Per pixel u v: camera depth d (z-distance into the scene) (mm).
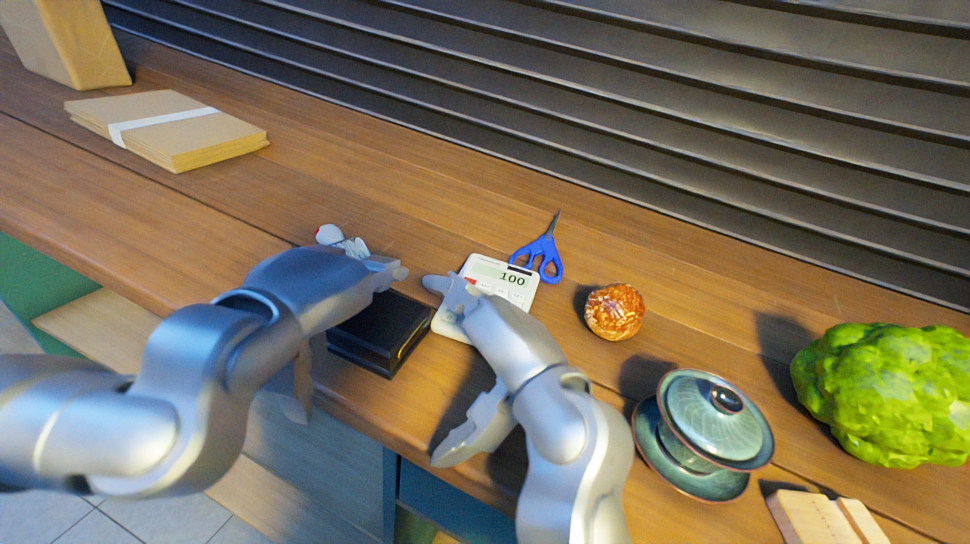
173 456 198
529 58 863
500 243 625
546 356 285
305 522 999
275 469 699
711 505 356
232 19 1121
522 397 267
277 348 247
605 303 463
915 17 606
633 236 706
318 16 1007
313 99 991
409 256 566
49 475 196
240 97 928
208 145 665
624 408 422
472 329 311
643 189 901
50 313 877
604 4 755
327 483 694
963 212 701
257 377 234
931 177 691
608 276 601
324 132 852
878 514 378
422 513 481
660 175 870
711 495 349
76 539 1006
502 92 922
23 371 218
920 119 663
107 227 517
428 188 727
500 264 551
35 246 509
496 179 798
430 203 687
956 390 351
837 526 340
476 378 423
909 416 357
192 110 759
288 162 723
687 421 339
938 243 736
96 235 503
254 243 537
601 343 491
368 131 888
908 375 361
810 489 383
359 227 602
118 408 202
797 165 760
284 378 304
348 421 392
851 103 685
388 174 745
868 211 746
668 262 657
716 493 351
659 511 345
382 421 371
